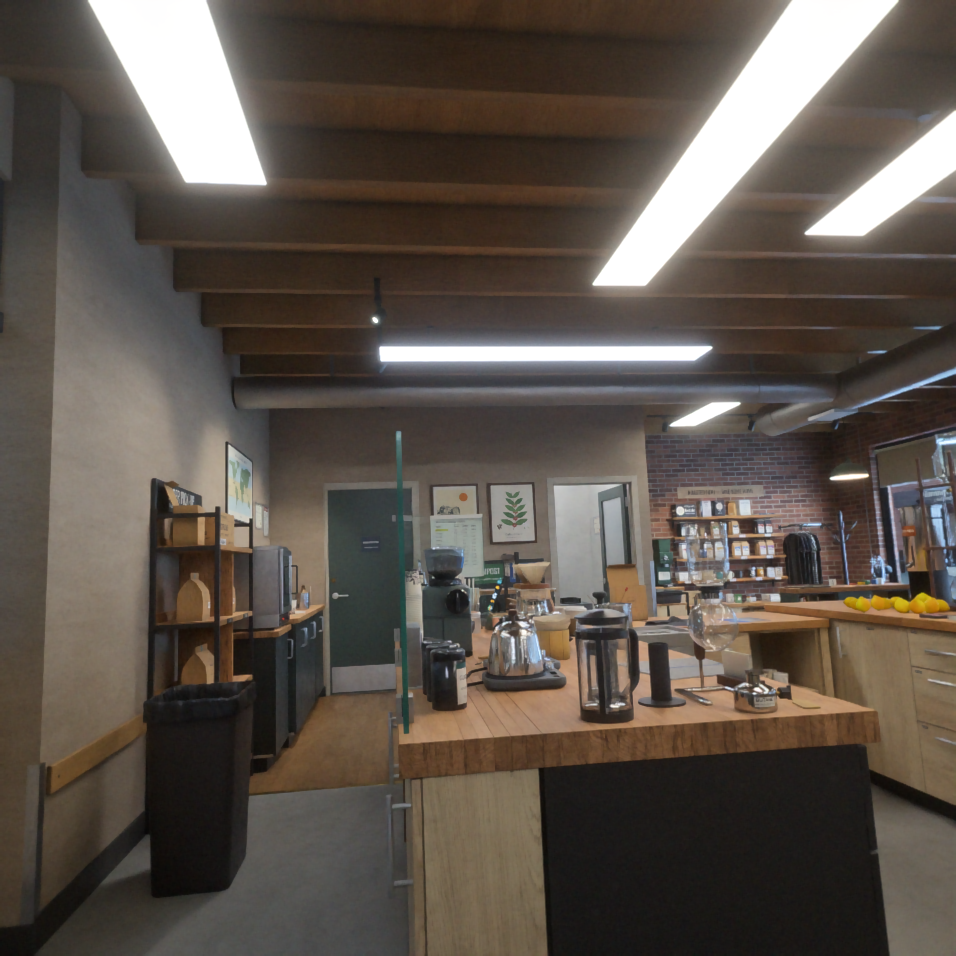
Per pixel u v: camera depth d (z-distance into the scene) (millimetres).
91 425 2933
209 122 2319
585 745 1232
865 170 3380
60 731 2603
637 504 7640
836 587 6796
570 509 9608
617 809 1230
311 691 5950
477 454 7498
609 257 3502
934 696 3210
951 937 2256
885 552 9305
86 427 2885
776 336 5908
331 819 3522
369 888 2745
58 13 2351
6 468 2556
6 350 2607
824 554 9995
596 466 7649
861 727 1300
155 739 2792
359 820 3490
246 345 5336
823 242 3996
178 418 4141
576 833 1217
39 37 2333
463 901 1180
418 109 2963
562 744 1227
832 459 10194
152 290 3744
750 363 6272
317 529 7188
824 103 2684
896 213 4065
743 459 10020
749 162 2685
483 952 1174
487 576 7320
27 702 2469
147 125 2964
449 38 2521
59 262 2690
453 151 3124
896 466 9051
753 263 4604
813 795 1278
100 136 2933
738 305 5226
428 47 2506
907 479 8867
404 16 2466
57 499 2620
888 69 2739
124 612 3240
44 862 2471
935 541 3918
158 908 2662
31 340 2623
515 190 3184
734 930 1230
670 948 1213
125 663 3238
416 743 1197
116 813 3102
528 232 3777
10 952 2360
